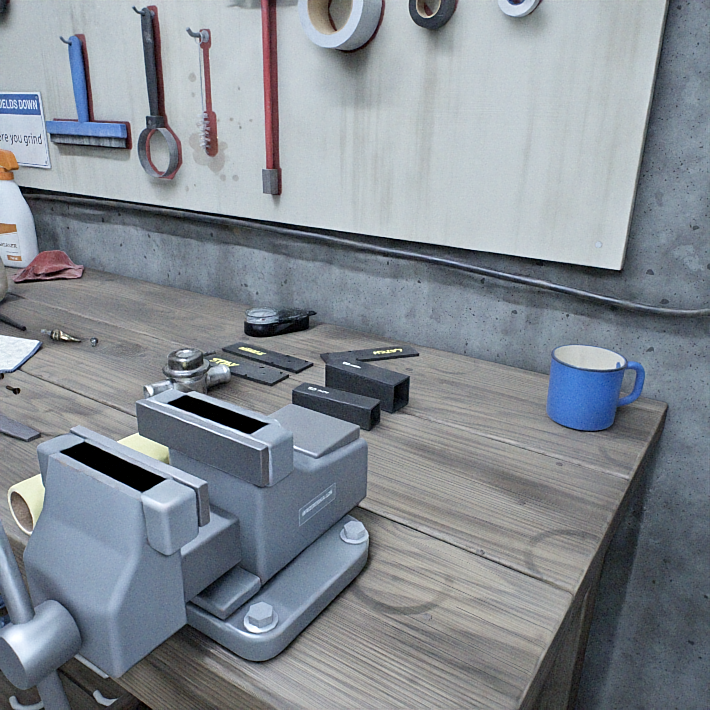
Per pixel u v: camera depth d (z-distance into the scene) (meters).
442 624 0.478
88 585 0.372
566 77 0.799
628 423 0.798
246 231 1.199
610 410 0.768
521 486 0.658
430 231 0.964
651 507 0.917
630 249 0.833
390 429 0.769
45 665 0.362
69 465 0.393
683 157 0.770
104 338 1.047
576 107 0.802
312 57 0.991
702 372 0.828
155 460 0.399
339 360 0.867
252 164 1.119
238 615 0.452
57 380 0.885
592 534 0.585
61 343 1.021
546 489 0.653
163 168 1.245
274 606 0.461
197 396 0.490
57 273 1.407
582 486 0.660
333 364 0.852
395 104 0.937
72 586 0.377
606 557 0.979
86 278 1.404
